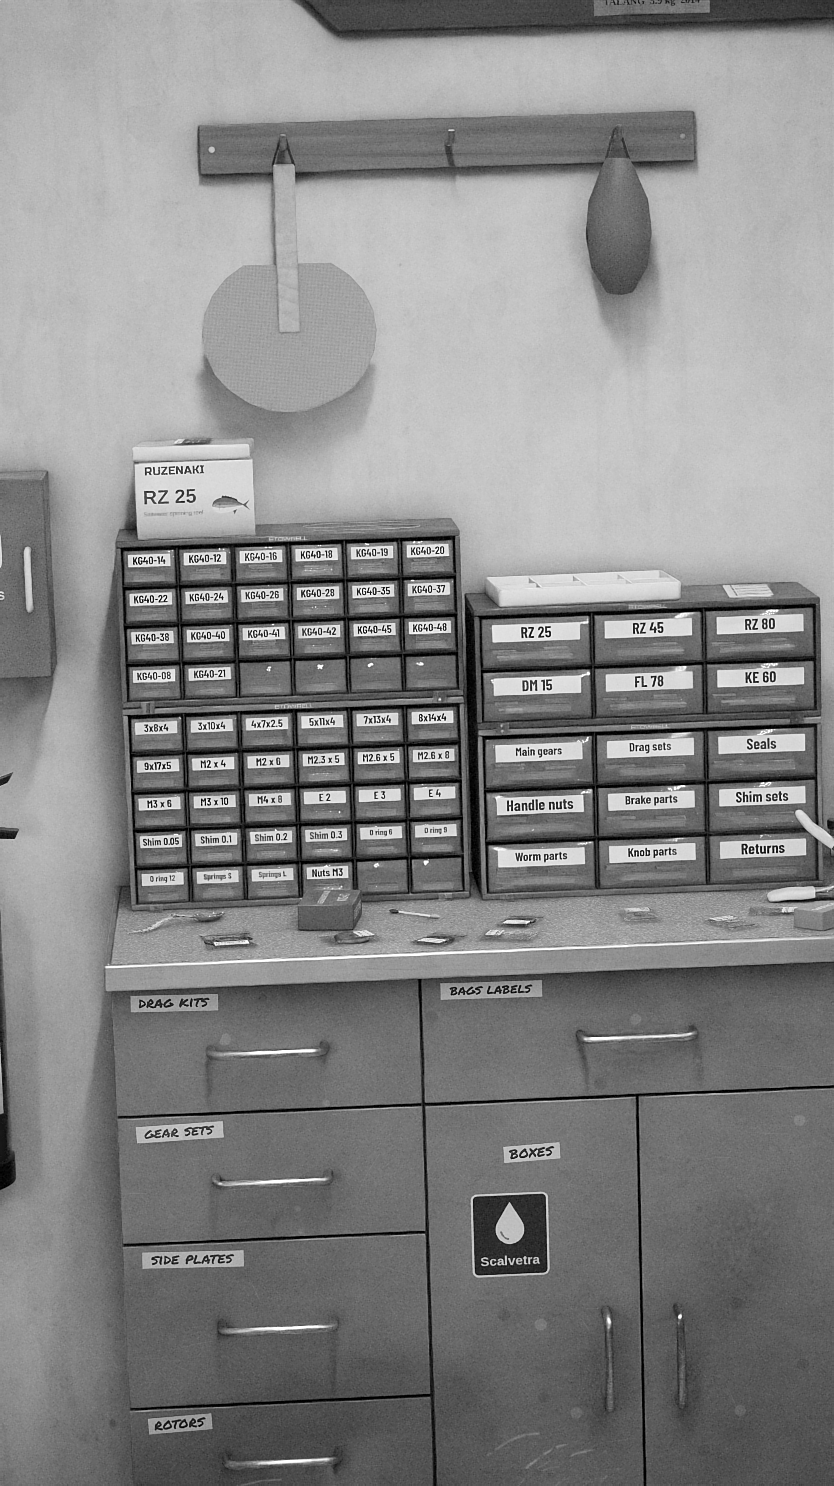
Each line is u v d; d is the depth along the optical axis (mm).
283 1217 3971
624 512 4296
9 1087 4370
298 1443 4016
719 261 4253
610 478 4289
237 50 4180
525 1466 4036
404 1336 4002
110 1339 4430
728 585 4271
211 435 4253
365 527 4180
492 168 4220
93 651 4287
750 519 4307
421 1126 3963
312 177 4209
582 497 4291
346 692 4158
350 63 4190
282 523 4275
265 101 4192
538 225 4234
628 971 3947
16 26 4161
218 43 4177
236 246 4217
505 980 3941
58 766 4308
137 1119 3943
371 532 4120
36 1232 4402
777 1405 4041
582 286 4249
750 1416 4041
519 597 4131
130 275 4216
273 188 4148
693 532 4305
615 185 4142
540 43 4199
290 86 4190
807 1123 3988
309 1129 3956
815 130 4234
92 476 4252
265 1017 3932
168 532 4114
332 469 4268
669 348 4267
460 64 4198
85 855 4328
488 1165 3975
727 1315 4020
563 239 4238
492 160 4201
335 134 4186
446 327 4247
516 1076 3960
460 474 4277
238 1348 3993
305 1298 3988
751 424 4288
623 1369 4023
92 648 4287
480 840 4166
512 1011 3947
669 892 4189
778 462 4297
